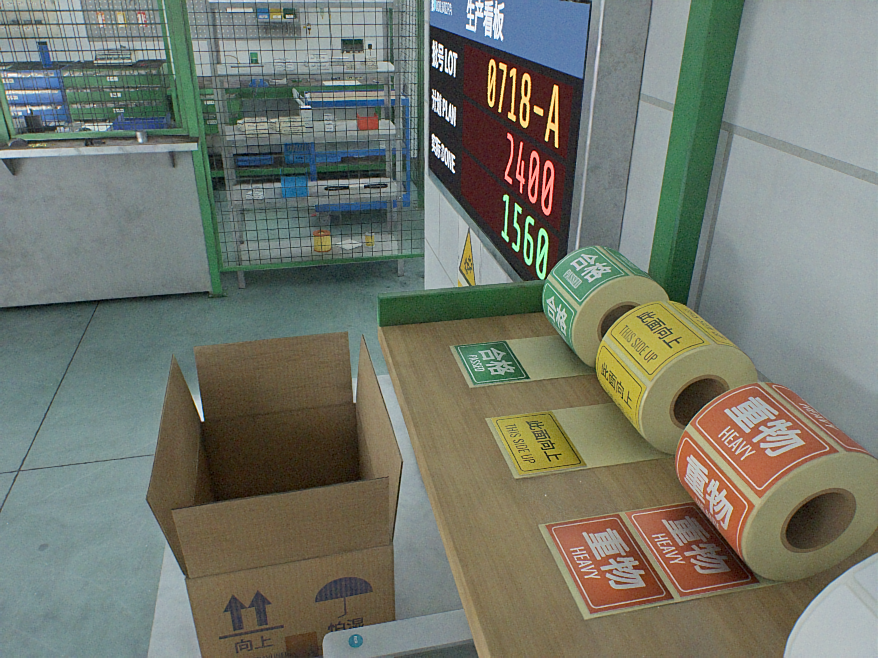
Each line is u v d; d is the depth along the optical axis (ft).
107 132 11.888
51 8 18.685
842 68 1.704
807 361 1.914
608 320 2.105
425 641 2.845
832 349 1.820
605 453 1.671
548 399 1.884
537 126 3.170
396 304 2.222
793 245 1.925
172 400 3.817
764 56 1.968
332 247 14.633
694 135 2.083
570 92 2.786
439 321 2.288
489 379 1.961
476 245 5.074
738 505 1.253
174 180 12.451
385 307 2.219
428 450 1.681
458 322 2.286
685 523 1.459
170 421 3.669
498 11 3.550
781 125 1.927
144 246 12.858
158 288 13.269
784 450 1.234
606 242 2.898
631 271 1.913
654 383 1.550
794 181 1.898
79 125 12.911
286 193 13.463
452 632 2.884
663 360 1.554
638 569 1.347
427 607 3.978
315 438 4.625
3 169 11.774
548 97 3.013
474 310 2.294
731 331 2.234
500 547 1.403
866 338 1.709
